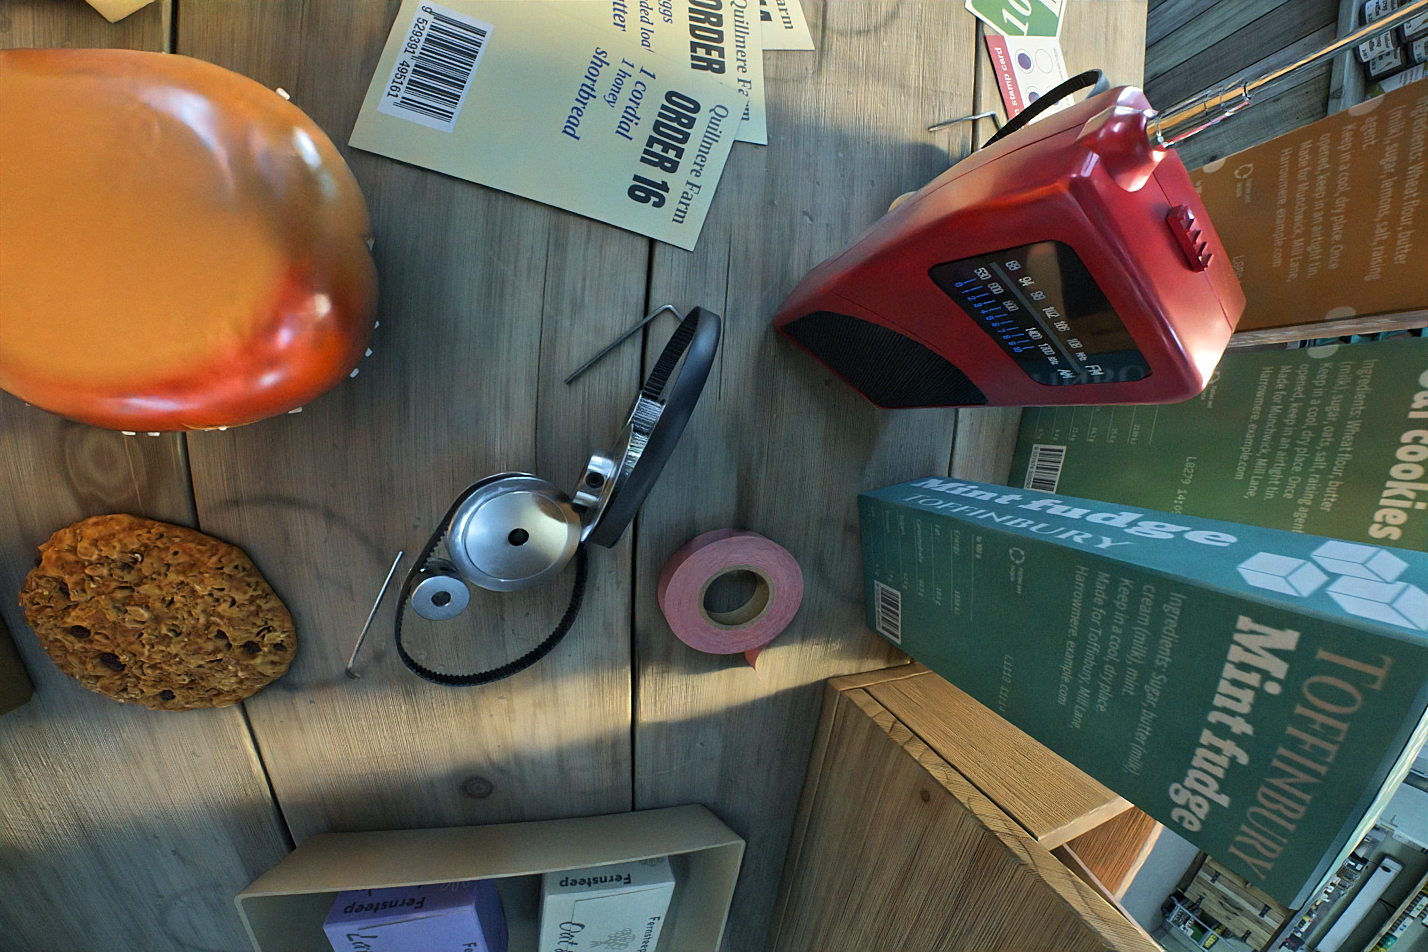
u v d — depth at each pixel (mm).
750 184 142
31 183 55
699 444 158
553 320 136
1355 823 50
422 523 137
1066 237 59
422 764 153
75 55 54
